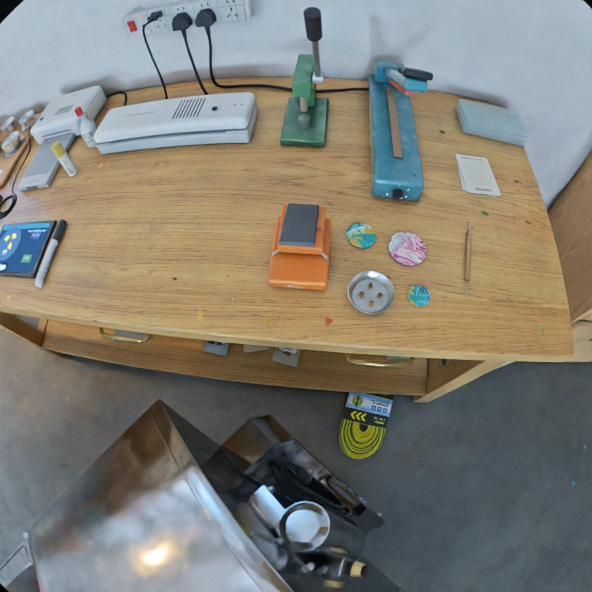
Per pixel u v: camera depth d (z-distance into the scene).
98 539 0.459
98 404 1.238
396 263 0.530
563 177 0.850
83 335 1.167
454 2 0.474
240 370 1.114
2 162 0.674
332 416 1.217
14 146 0.669
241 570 0.362
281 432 0.775
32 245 0.560
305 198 0.578
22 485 1.083
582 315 0.805
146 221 0.573
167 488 0.495
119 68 0.676
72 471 1.129
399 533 1.047
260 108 0.673
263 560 0.365
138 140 0.617
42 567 0.435
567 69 0.522
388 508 1.086
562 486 1.046
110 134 0.594
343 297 0.512
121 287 0.528
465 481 1.103
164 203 0.586
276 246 0.520
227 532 0.409
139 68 0.685
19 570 0.485
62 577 0.410
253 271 0.531
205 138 0.616
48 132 0.650
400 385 1.082
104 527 0.475
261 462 0.741
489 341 0.480
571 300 0.865
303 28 0.597
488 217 0.561
